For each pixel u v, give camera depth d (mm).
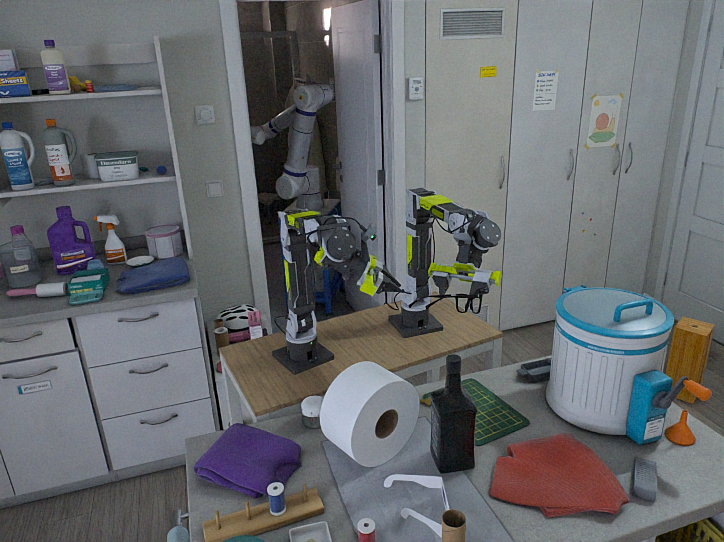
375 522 1122
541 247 3561
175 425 2462
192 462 1308
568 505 1125
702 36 3255
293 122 3531
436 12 2841
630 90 3372
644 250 3852
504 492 1174
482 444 1326
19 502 2425
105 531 2277
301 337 1653
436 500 1169
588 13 3112
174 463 2604
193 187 2752
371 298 3614
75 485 2482
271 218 6249
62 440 2319
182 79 2573
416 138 3038
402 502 1163
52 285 2218
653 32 3286
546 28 3062
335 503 1175
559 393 1399
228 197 2823
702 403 2917
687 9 3307
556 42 3110
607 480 1153
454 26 2902
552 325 3762
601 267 3780
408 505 1153
